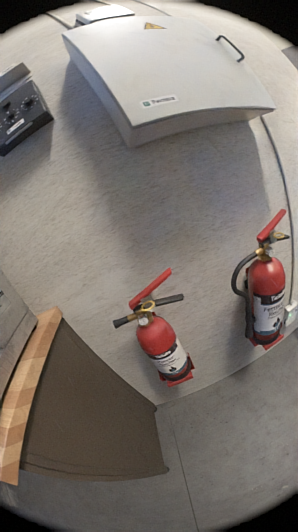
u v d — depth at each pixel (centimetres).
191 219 41.9
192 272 47.9
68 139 30.8
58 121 28.1
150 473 31.1
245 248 46.8
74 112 27.7
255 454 29.8
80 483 36.8
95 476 17.6
